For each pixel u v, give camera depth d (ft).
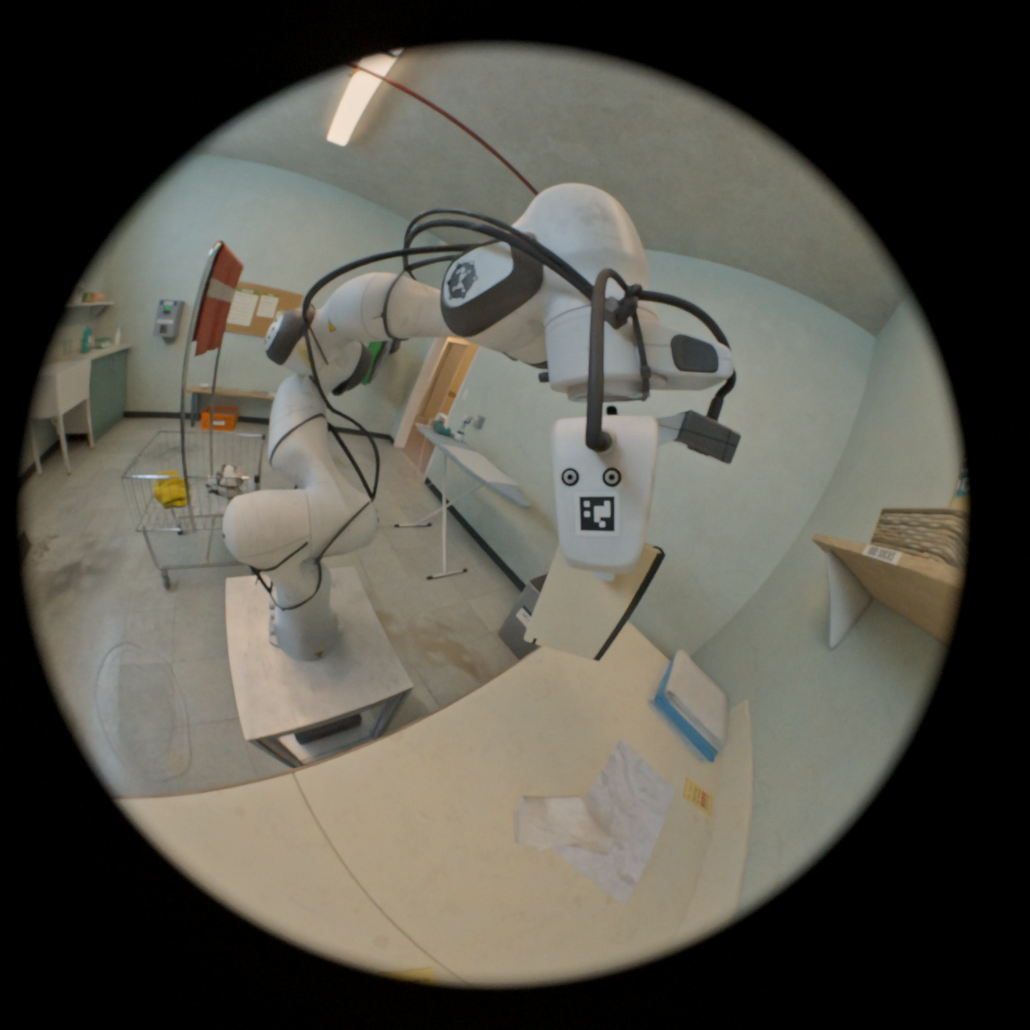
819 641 1.151
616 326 0.385
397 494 8.750
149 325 2.557
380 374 10.557
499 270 0.435
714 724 1.288
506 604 6.550
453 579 6.493
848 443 1.864
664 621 4.649
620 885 0.377
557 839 0.638
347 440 10.631
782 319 2.380
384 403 11.625
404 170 3.212
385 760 0.818
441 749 0.977
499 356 7.682
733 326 3.212
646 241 3.736
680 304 0.314
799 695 0.989
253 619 1.400
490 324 0.555
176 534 3.005
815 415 2.366
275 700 1.069
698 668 1.912
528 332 0.621
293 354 1.005
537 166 2.576
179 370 4.462
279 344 0.912
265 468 6.258
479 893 0.356
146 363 3.203
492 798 0.818
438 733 1.049
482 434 8.254
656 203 2.381
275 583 1.066
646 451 0.308
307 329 0.895
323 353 1.113
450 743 1.023
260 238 3.654
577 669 1.823
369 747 0.839
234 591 1.453
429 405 21.212
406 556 6.403
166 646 1.693
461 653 4.715
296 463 1.107
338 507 1.147
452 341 17.921
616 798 0.909
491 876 0.444
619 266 0.353
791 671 1.300
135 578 1.827
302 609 1.215
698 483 4.227
